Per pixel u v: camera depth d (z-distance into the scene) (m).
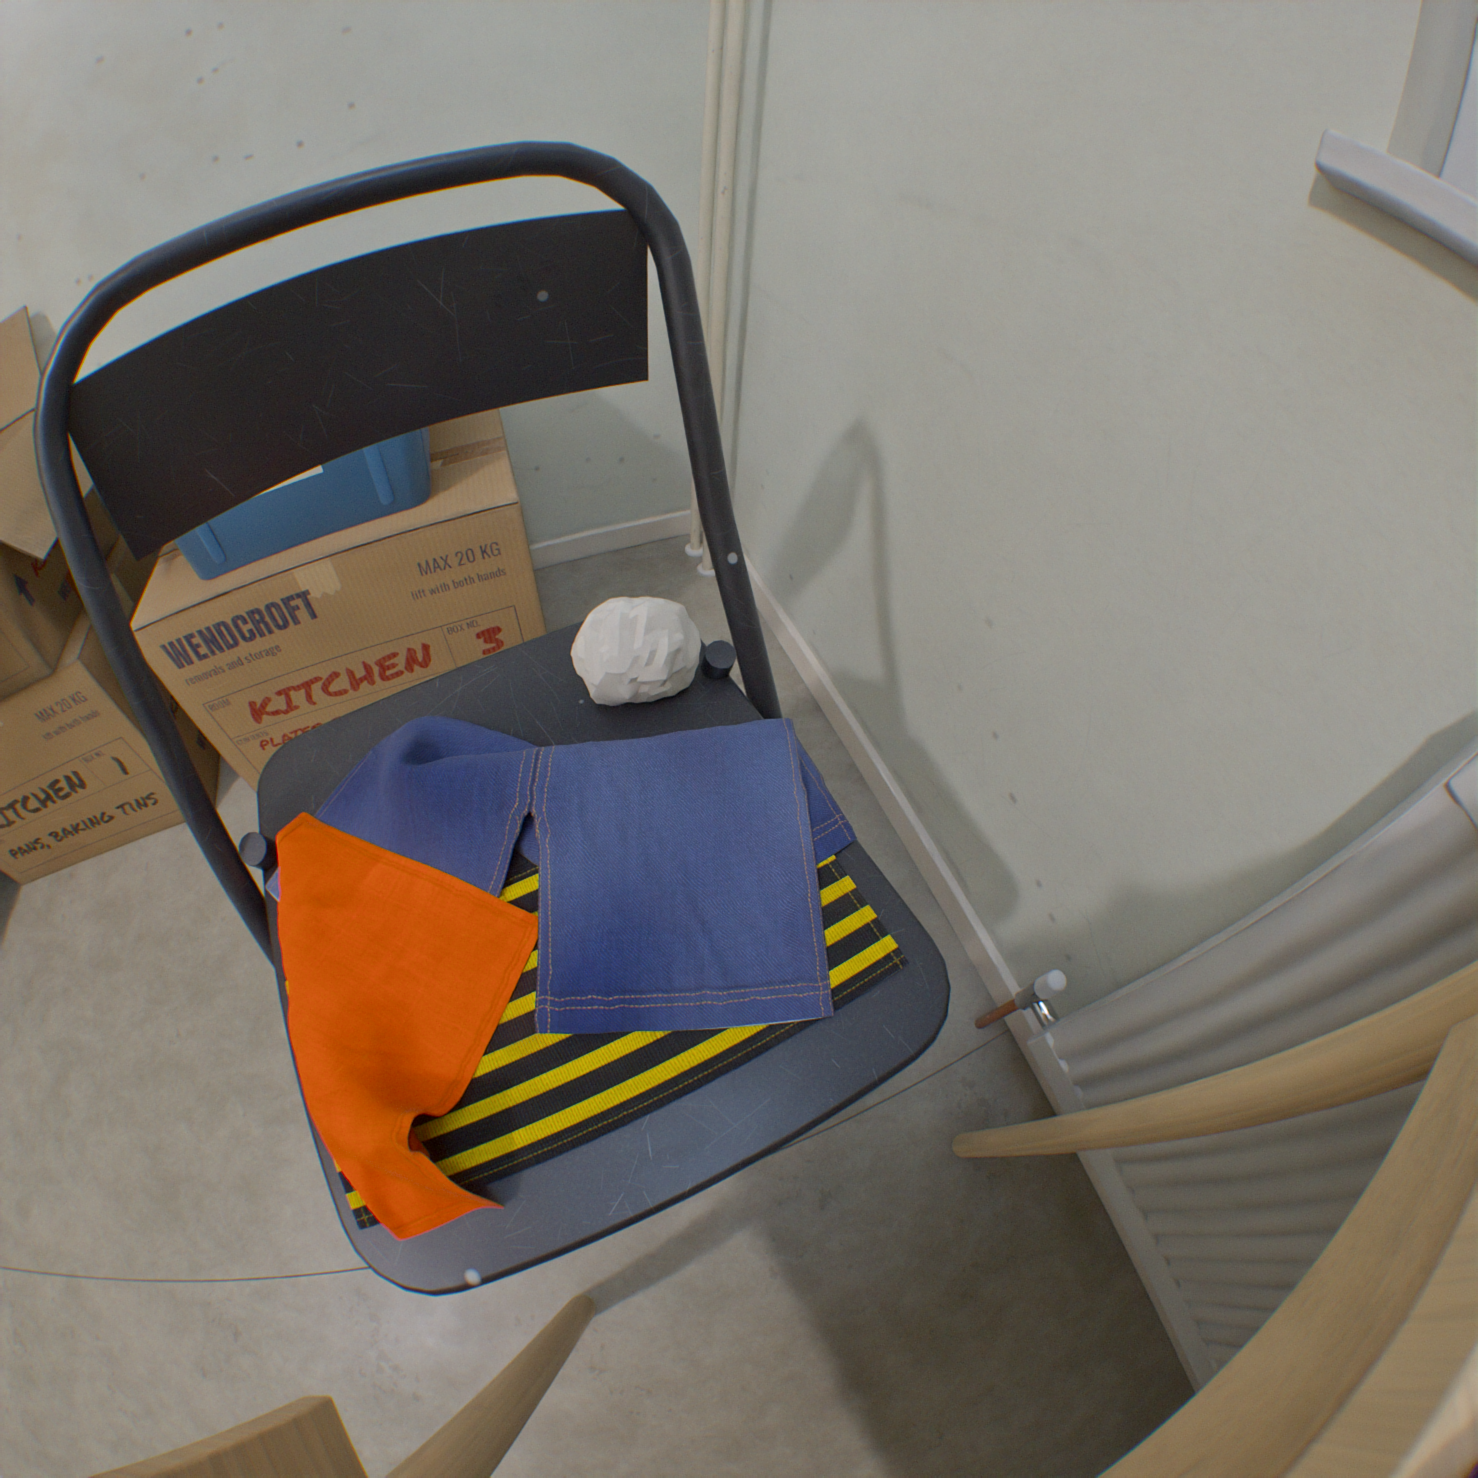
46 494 0.178
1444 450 0.167
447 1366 0.422
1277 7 0.096
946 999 0.317
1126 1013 0.441
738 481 1.097
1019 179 0.349
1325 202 0.161
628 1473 0.364
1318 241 0.180
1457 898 0.170
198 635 0.600
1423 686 0.218
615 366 0.365
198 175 0.399
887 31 0.356
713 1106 0.278
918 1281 0.529
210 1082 0.572
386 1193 0.221
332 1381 0.371
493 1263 0.217
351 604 0.688
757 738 0.393
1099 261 0.329
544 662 0.443
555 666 0.442
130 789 0.691
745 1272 0.537
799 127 0.546
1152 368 0.333
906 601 0.732
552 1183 0.247
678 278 0.308
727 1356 0.471
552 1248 0.226
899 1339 0.484
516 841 0.345
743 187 0.714
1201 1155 0.363
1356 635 0.257
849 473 0.757
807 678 1.040
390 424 0.325
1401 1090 0.193
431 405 0.331
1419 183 0.095
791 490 0.919
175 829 0.788
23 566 0.431
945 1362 0.461
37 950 0.600
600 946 0.310
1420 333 0.151
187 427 0.237
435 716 0.377
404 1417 0.365
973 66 0.313
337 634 0.709
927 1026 0.307
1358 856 0.234
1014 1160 0.617
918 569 0.689
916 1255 0.550
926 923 0.812
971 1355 0.464
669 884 0.336
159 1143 0.498
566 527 1.166
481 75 0.486
